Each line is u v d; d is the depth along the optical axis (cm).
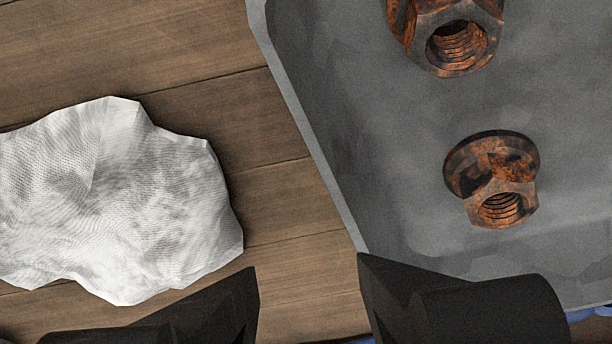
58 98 33.4
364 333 48.3
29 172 33.4
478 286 11.1
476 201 34.2
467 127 35.1
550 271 39.4
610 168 37.5
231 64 32.4
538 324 10.6
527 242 40.6
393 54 31.9
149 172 34.4
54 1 29.8
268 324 47.1
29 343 47.6
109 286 38.4
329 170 30.3
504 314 10.7
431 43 29.4
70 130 33.1
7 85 32.8
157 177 34.6
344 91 32.8
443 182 37.8
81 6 30.0
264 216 39.7
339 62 31.9
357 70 32.4
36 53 31.6
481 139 34.9
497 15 27.6
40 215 34.4
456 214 39.6
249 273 17.4
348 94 33.0
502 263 40.5
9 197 33.9
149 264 36.5
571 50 32.1
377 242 35.6
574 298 38.4
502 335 10.5
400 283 14.4
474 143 35.0
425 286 14.0
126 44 31.4
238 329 15.8
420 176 37.4
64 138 33.1
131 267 37.1
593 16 30.9
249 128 35.1
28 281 39.7
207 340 13.5
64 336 11.3
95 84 32.9
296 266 42.9
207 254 37.6
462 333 10.6
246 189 38.1
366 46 31.5
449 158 35.9
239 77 32.9
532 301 10.8
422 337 11.3
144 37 31.2
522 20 30.9
